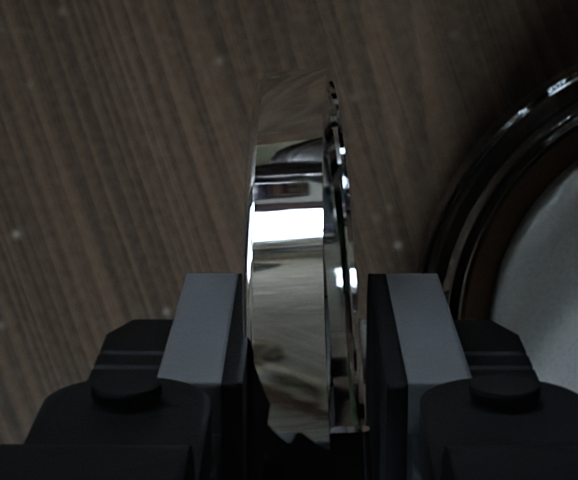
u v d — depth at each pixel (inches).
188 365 4.79
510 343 5.55
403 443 4.66
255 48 8.10
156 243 8.27
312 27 8.06
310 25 8.06
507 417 4.22
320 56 8.08
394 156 8.12
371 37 8.05
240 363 4.81
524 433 4.09
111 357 5.38
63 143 8.24
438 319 5.28
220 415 4.64
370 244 8.19
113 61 8.16
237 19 8.08
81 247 8.31
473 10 7.99
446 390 4.44
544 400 4.35
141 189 8.24
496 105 8.05
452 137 8.09
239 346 4.98
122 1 8.11
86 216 8.28
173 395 4.39
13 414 8.46
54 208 8.29
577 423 4.17
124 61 8.15
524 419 4.20
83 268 8.32
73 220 8.29
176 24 8.11
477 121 8.07
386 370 4.74
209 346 4.98
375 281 5.78
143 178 8.23
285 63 8.10
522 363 5.32
